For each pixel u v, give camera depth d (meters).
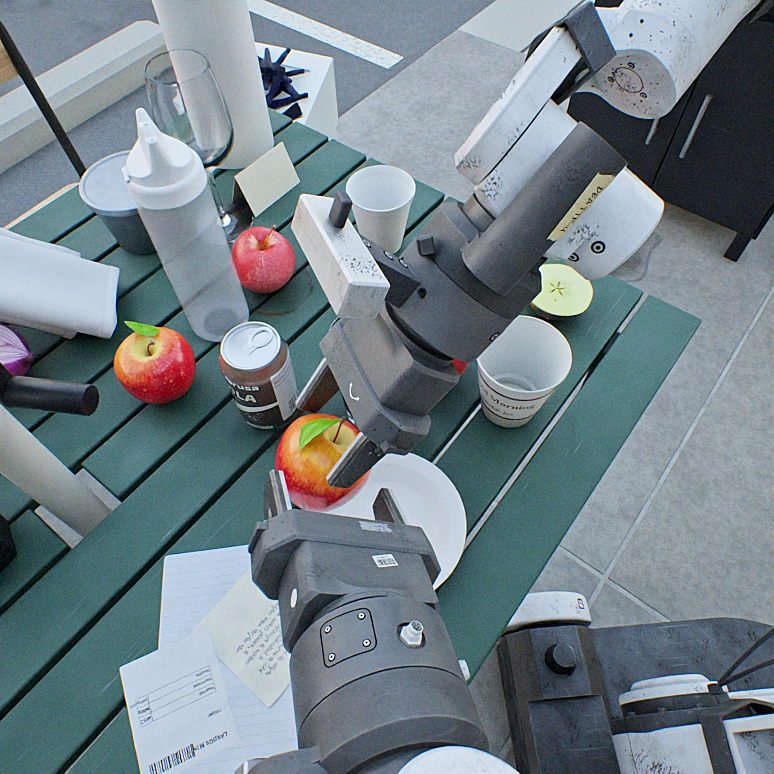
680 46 0.353
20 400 0.408
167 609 0.550
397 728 0.258
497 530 0.586
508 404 0.592
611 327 0.717
